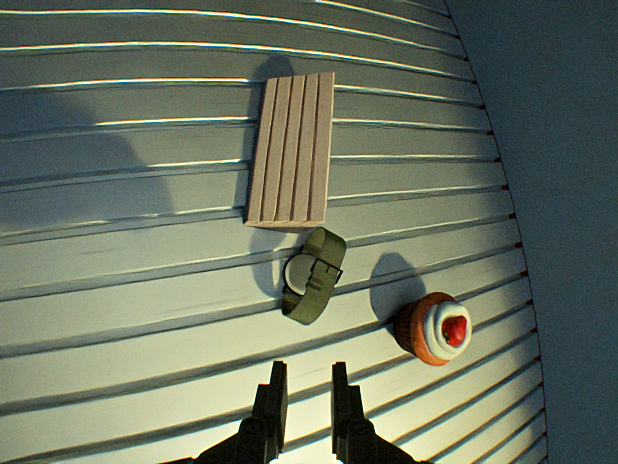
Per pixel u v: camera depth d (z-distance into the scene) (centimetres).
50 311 24.9
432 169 44.8
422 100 48.4
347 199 39.9
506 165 51.4
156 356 27.8
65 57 28.4
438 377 39.4
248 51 37.7
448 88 49.8
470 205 46.8
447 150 46.8
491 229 47.8
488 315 44.7
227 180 33.3
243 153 34.4
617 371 37.2
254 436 13.5
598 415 39.3
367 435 13.6
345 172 39.0
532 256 49.1
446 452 38.4
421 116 45.9
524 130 47.5
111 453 24.5
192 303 29.9
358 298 36.8
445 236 43.6
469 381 41.4
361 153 40.4
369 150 41.0
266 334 32.1
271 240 34.0
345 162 40.7
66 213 26.7
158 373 27.6
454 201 45.5
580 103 38.8
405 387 37.3
